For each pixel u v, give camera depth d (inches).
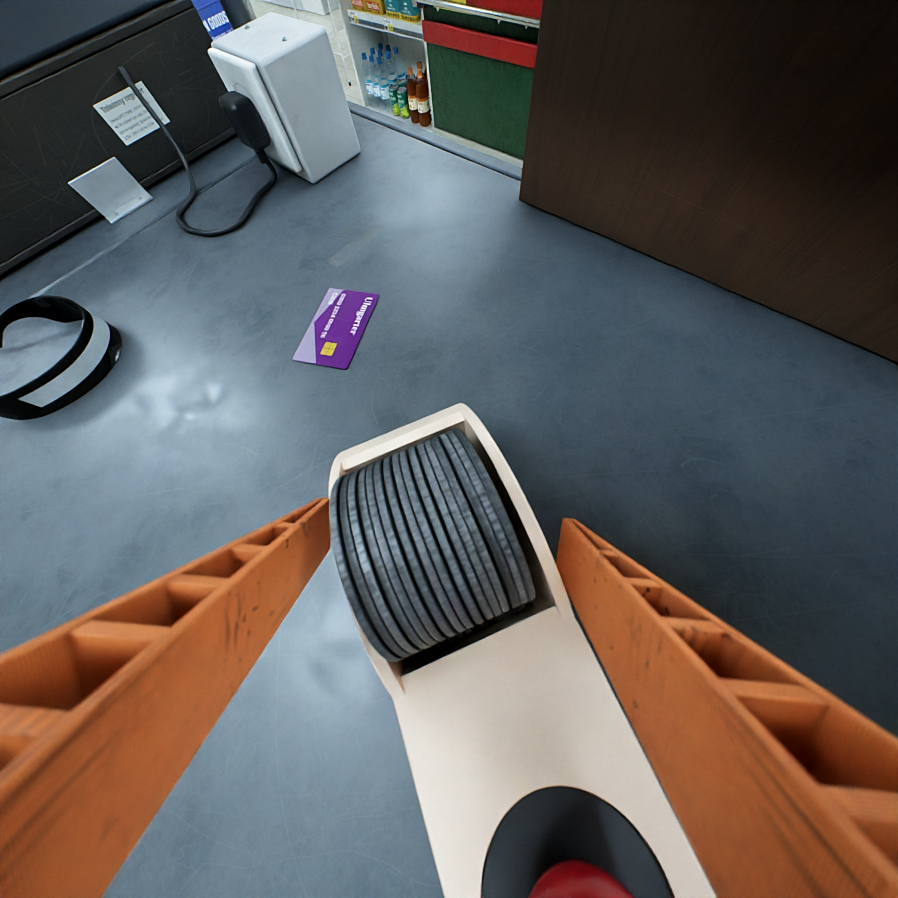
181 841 6.05
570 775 2.95
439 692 3.30
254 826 6.02
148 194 15.38
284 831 5.95
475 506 2.88
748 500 7.30
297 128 12.56
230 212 14.21
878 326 7.89
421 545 2.81
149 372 10.92
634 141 8.60
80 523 8.94
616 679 2.45
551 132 9.84
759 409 8.11
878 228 6.81
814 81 6.08
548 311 10.08
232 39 11.81
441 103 58.49
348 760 6.25
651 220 9.67
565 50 8.24
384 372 9.84
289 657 7.07
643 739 2.10
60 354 11.77
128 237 14.43
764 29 6.05
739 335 9.00
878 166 6.26
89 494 9.28
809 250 7.77
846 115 6.10
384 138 15.26
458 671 3.35
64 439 10.18
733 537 7.04
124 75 12.98
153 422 10.06
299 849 5.83
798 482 7.34
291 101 11.93
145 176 15.29
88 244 14.45
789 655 6.15
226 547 2.57
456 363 9.68
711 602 6.62
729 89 6.85
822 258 7.72
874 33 5.37
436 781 3.03
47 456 9.99
